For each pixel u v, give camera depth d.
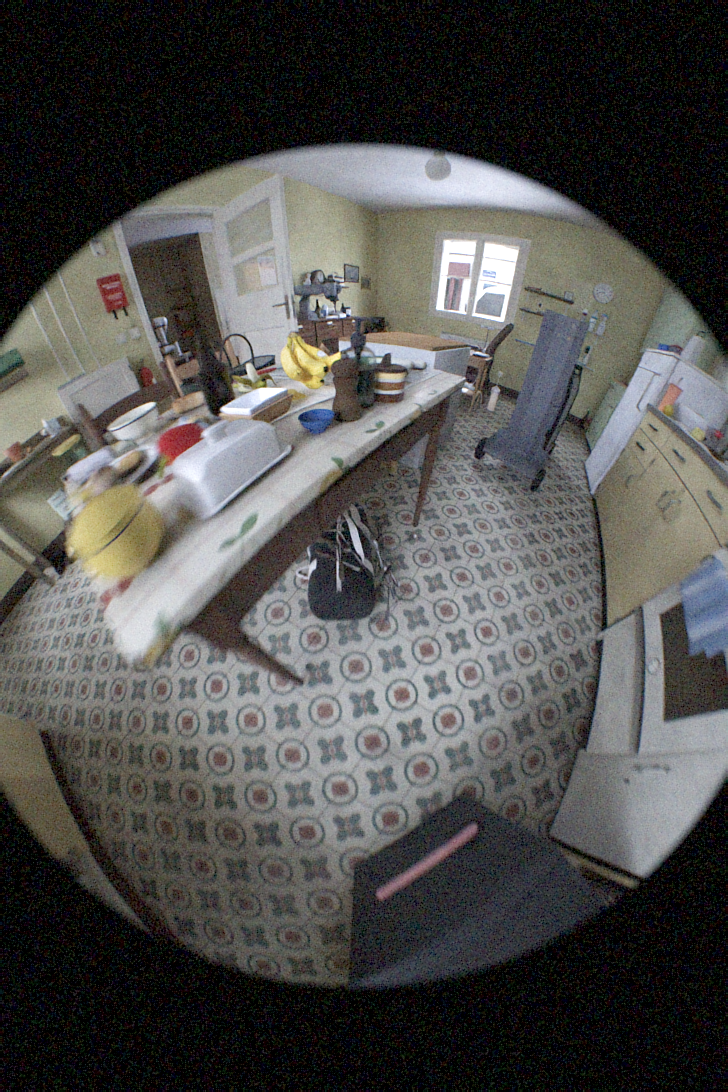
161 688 0.788
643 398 0.831
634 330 1.207
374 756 0.699
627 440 1.028
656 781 0.254
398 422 0.423
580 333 0.732
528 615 0.980
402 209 1.367
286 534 0.385
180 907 0.291
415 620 0.986
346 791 0.629
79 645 0.842
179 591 0.214
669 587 0.502
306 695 0.819
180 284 1.985
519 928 0.122
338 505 0.460
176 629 0.208
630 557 0.805
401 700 0.809
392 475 1.538
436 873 0.296
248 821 0.544
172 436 0.286
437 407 0.709
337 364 0.329
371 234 1.749
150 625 0.192
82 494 0.149
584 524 1.334
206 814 0.537
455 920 0.160
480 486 1.499
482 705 0.781
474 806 0.475
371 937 0.179
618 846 0.221
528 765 0.631
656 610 0.535
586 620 0.945
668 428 0.618
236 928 0.284
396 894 0.280
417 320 2.714
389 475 1.538
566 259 1.098
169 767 0.614
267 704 0.793
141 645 0.179
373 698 0.815
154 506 0.222
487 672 0.851
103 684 0.754
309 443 0.366
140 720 0.698
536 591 1.049
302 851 0.498
